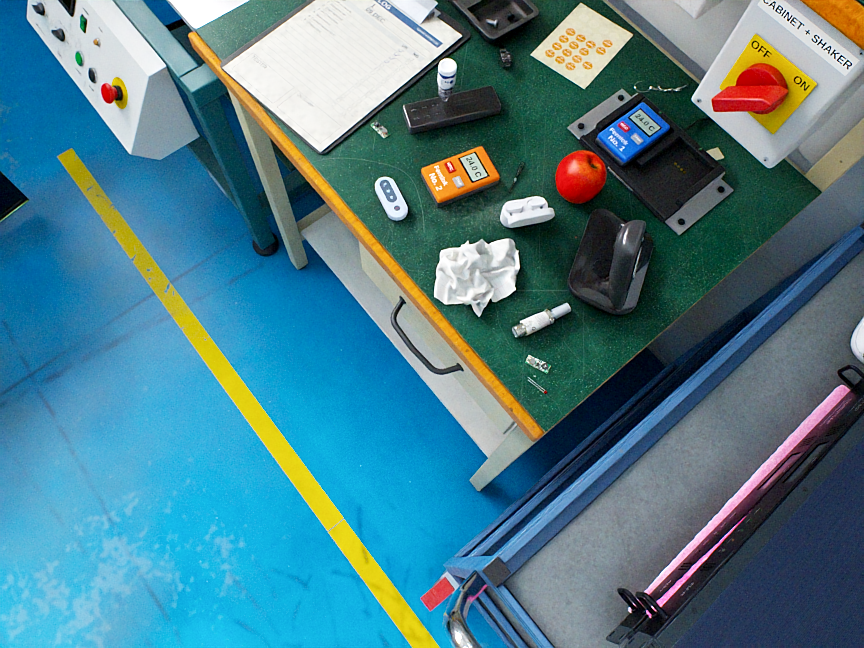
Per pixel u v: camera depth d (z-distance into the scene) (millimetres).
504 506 1564
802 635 604
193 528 1518
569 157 853
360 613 1467
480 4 998
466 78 961
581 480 760
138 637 1431
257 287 1743
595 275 808
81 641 1423
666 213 878
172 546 1502
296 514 1539
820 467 661
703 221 889
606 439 1086
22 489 1533
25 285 1718
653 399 1114
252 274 1756
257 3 997
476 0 1013
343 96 935
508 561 725
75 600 1452
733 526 691
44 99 1933
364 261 986
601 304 806
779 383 810
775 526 639
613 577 720
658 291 848
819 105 554
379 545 1521
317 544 1517
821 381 813
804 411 798
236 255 1774
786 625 606
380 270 940
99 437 1584
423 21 991
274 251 1771
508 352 810
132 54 1194
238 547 1507
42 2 1346
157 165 1866
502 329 821
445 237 864
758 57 571
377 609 1472
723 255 872
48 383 1627
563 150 922
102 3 1235
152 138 1301
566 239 870
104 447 1576
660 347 1675
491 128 930
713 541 696
